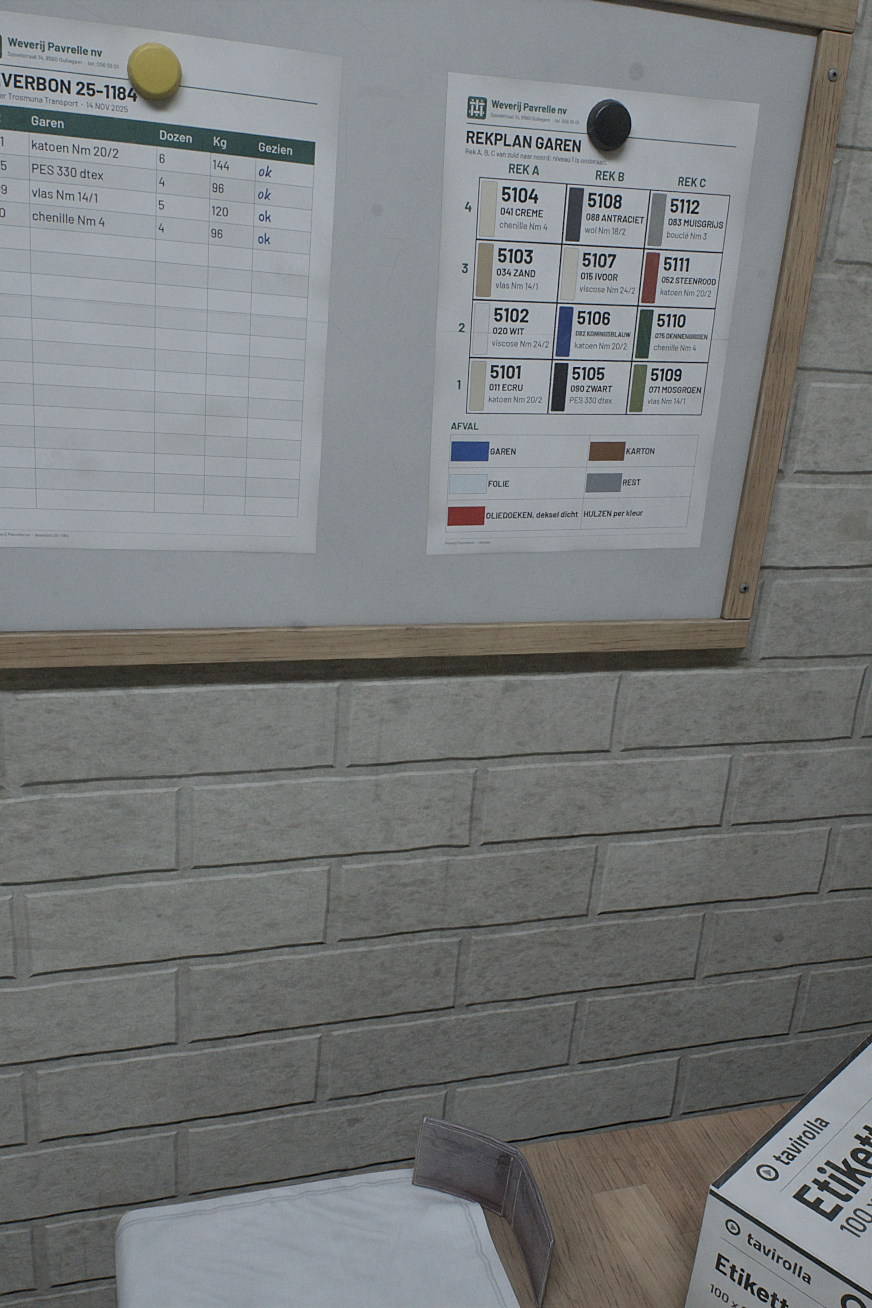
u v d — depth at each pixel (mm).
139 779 819
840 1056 1133
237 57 670
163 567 760
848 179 820
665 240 783
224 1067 925
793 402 868
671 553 869
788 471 888
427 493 795
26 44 636
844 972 1094
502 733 894
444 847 915
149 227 687
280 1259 756
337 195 712
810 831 1022
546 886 958
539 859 946
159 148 674
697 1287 722
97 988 867
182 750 821
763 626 931
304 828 872
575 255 768
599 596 864
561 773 923
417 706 864
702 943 1030
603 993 1016
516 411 793
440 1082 996
